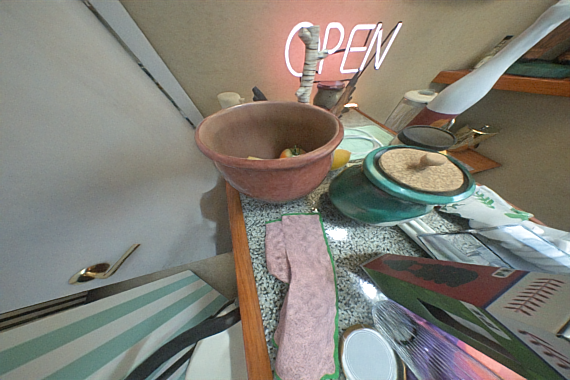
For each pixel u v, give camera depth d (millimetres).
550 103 561
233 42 332
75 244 292
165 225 491
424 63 501
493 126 711
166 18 277
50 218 255
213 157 107
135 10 261
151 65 329
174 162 471
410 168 146
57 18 220
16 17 192
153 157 403
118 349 418
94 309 486
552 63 477
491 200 255
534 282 81
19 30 196
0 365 303
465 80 238
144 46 299
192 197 587
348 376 154
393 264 175
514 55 199
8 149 206
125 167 345
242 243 241
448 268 125
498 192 773
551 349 61
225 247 1014
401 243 242
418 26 391
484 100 709
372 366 158
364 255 231
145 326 512
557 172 597
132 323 501
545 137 595
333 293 191
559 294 70
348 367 158
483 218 224
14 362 315
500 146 712
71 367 346
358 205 181
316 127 181
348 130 473
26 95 210
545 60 507
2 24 185
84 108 265
